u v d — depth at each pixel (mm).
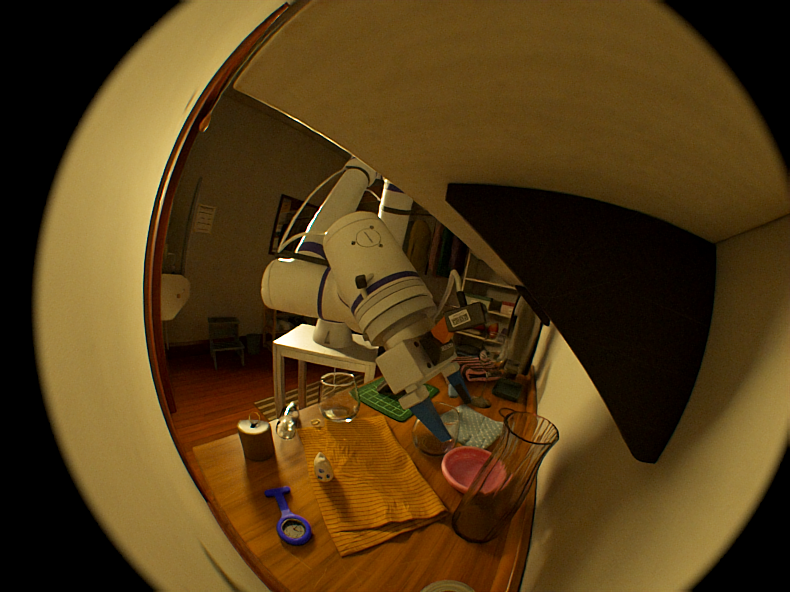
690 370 55
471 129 64
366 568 131
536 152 66
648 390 68
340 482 266
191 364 1404
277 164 1970
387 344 248
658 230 64
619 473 89
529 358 1133
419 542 186
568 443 218
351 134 76
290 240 328
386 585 111
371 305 236
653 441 62
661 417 62
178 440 357
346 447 353
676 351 61
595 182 68
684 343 58
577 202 85
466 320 224
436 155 88
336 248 263
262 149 1714
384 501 247
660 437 60
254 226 2003
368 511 225
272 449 272
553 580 60
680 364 59
